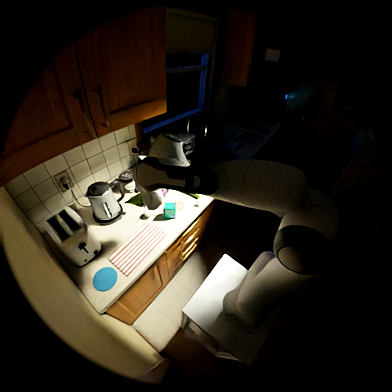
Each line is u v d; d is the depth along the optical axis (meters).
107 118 0.588
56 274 0.553
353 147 2.169
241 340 0.682
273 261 0.463
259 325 0.720
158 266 1.100
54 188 0.868
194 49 1.217
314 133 2.720
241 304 0.492
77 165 0.924
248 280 0.541
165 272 1.269
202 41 1.233
